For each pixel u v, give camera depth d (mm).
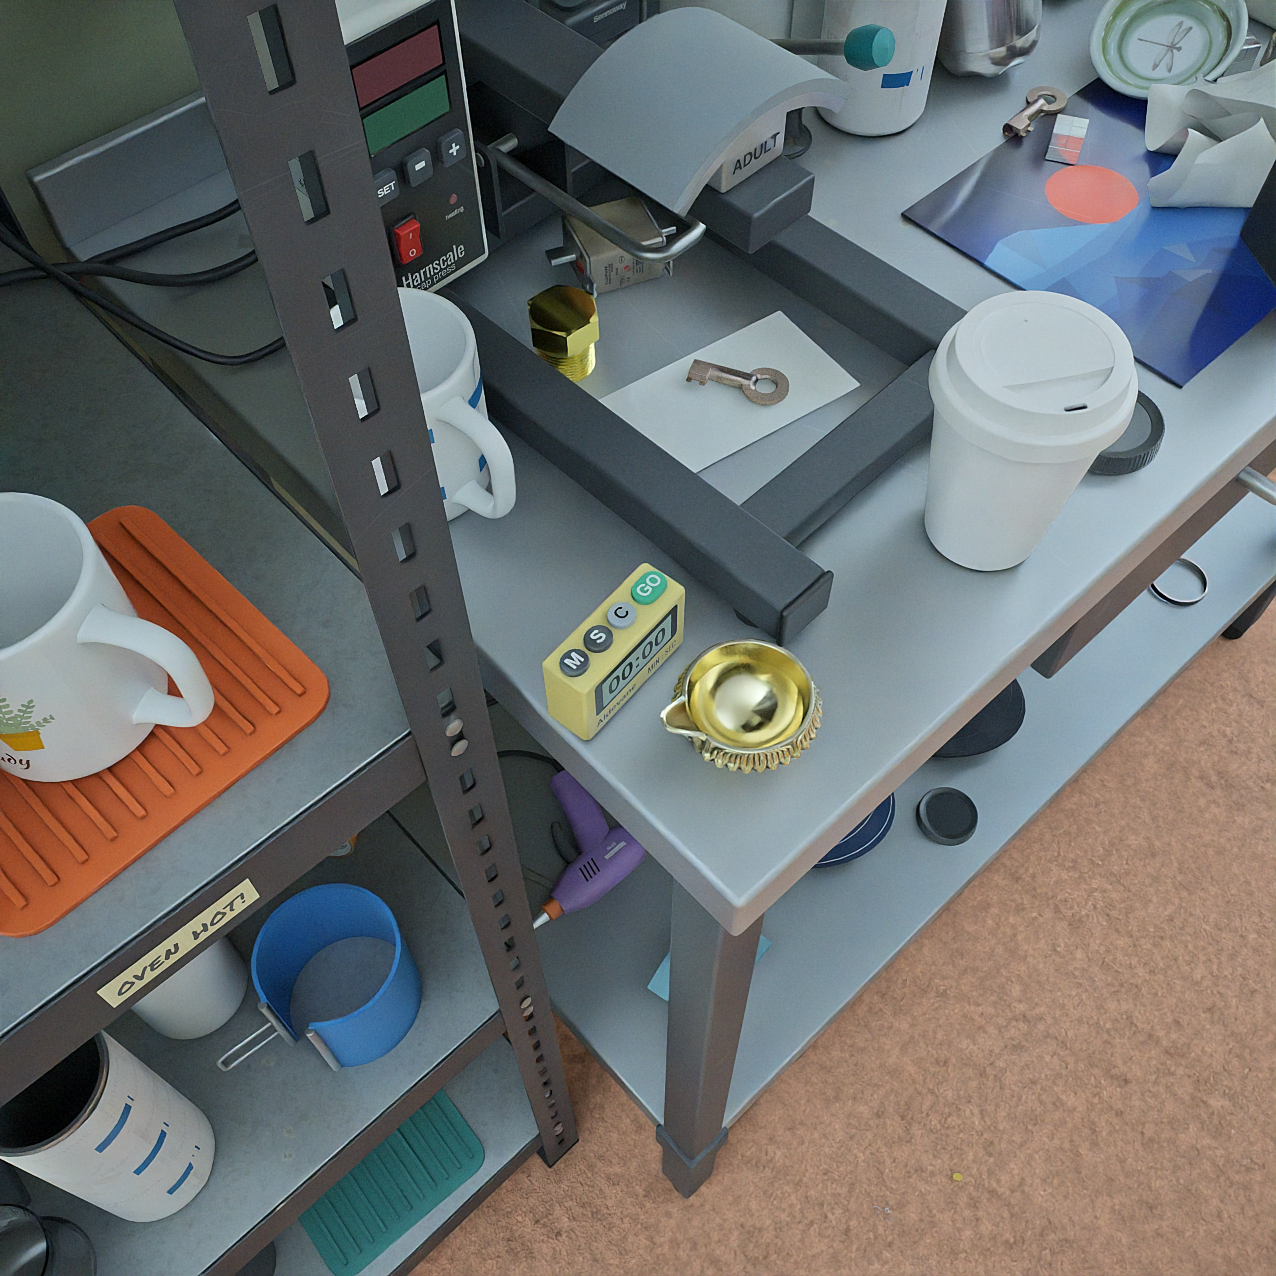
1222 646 1671
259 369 737
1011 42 847
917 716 607
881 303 706
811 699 574
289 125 318
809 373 732
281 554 613
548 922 1240
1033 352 564
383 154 623
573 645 573
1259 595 1483
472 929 925
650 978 1209
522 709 629
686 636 633
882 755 595
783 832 574
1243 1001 1415
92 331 698
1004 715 1328
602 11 893
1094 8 930
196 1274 804
